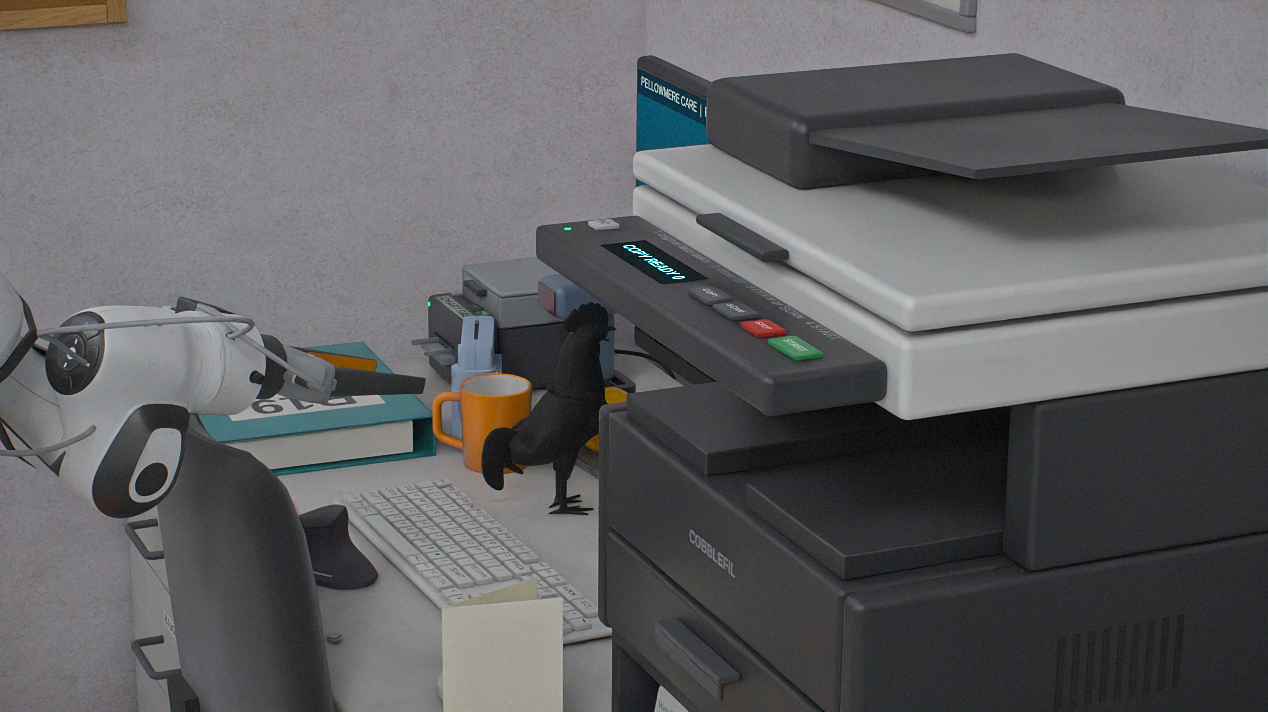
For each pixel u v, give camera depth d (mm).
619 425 2227
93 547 3276
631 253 2091
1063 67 2496
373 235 3307
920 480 2040
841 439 2141
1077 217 2016
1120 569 1948
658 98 2858
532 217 3389
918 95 2142
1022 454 1902
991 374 1850
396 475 2974
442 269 3359
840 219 2004
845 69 2237
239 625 2385
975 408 1855
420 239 3335
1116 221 2006
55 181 3123
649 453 2174
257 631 2357
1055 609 1934
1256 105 2231
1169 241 1953
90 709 3338
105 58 3105
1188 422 1934
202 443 2401
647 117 2891
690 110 2785
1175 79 2333
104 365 2155
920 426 2169
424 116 3289
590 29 3346
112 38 3101
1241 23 2237
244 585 2353
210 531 2386
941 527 1947
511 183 3363
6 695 3286
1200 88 2301
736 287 2005
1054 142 1954
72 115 3109
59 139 3111
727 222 2031
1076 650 1953
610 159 3410
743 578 2032
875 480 2039
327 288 3303
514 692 2293
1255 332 1935
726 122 2174
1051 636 1940
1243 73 2242
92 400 2167
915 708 1908
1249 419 1956
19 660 3280
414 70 3266
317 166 3251
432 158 3309
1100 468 1913
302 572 2314
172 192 3185
